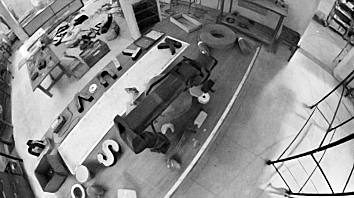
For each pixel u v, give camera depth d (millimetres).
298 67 1891
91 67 2272
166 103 386
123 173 683
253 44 1082
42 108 1952
